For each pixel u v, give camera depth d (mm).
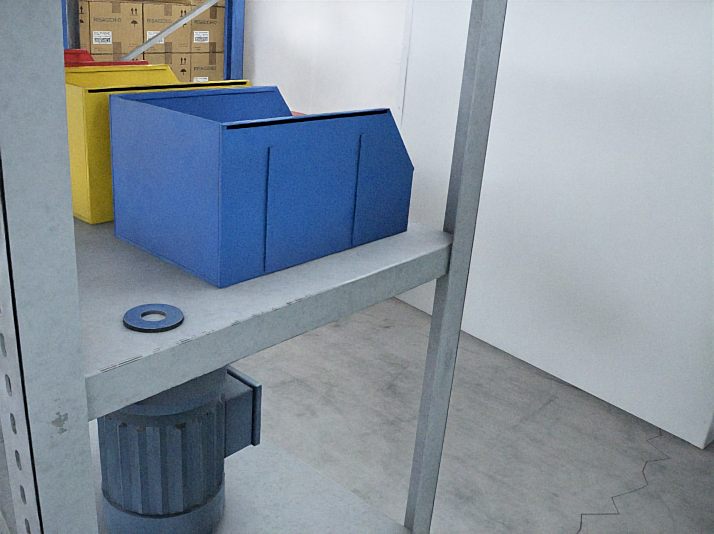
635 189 1299
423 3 1594
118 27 3420
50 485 393
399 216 678
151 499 730
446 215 704
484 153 657
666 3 1190
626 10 1245
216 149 492
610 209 1345
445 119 1611
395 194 662
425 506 792
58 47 324
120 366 413
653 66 1229
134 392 427
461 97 662
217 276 525
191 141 509
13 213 331
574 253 1423
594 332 1422
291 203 558
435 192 1677
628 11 1243
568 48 1346
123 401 422
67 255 360
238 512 841
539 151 1440
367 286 583
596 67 1311
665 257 1279
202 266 535
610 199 1341
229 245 520
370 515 855
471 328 1671
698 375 1272
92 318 463
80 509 414
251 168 514
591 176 1362
